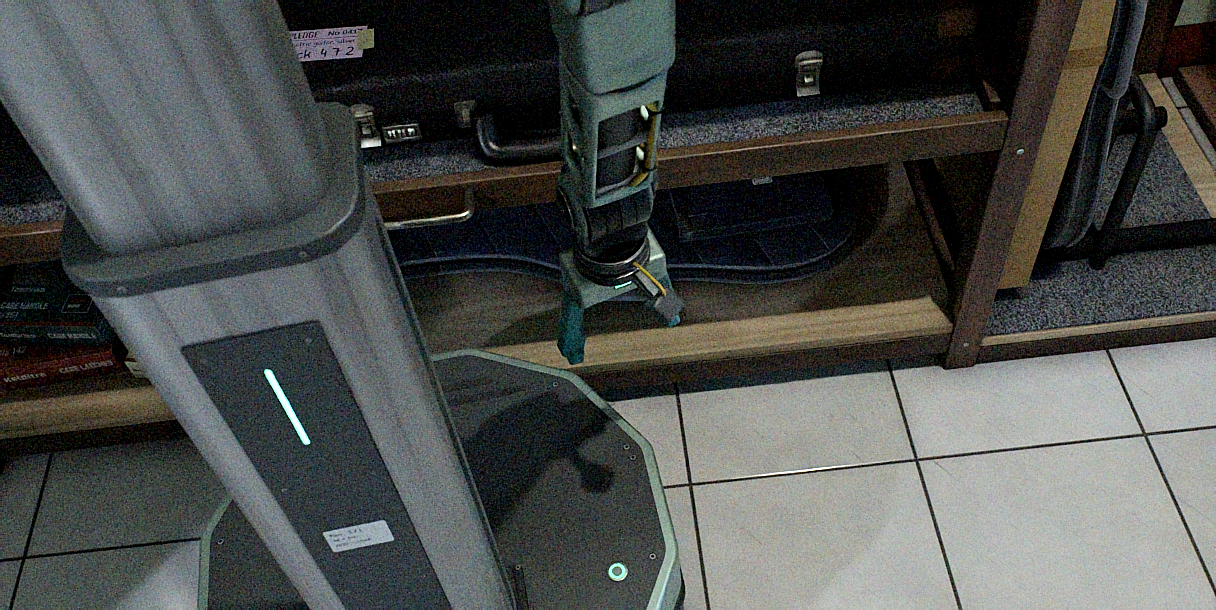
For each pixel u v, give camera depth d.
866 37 1.220
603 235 0.939
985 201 1.343
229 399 0.684
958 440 1.534
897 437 1.545
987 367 1.602
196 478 1.605
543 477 1.252
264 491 0.772
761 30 1.215
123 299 0.607
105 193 0.567
